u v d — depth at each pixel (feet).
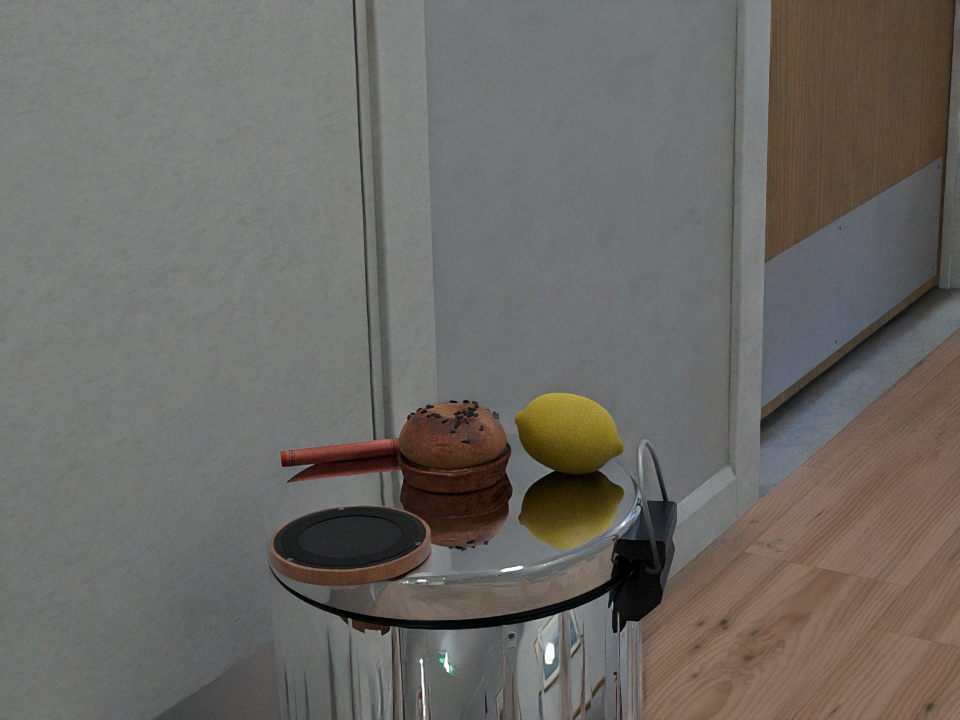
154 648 4.127
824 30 7.923
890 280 9.202
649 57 5.877
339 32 4.390
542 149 5.360
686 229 6.320
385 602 3.610
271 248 4.283
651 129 5.967
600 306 5.836
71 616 3.871
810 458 7.616
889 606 6.284
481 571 3.585
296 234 4.360
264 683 4.512
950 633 6.081
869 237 8.827
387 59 4.529
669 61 6.008
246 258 4.207
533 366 5.508
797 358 8.219
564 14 5.355
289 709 3.918
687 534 6.623
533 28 5.211
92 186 3.735
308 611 3.741
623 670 3.865
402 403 4.822
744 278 6.724
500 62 5.081
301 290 4.410
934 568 6.565
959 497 7.179
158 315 3.971
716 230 6.544
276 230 4.290
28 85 3.541
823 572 6.557
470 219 5.066
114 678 4.022
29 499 3.711
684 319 6.417
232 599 4.353
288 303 4.373
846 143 8.368
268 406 4.364
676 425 6.492
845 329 8.723
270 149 4.225
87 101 3.687
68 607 3.859
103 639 3.971
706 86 6.289
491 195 5.145
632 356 6.095
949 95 9.609
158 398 4.012
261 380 4.325
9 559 3.686
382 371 4.767
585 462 3.978
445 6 4.798
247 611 4.412
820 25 7.874
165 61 3.870
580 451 3.961
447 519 3.829
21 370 3.638
